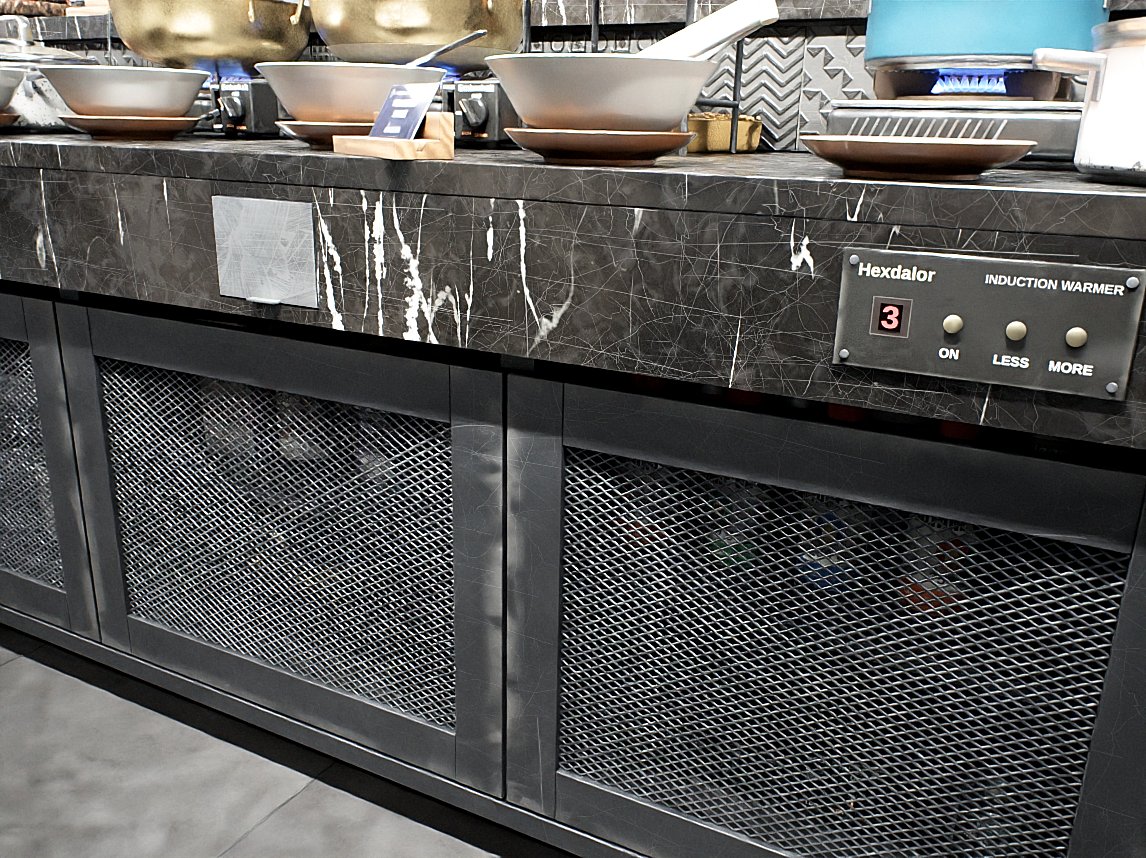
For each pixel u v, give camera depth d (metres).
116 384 1.314
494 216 0.866
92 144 1.104
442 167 0.878
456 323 0.915
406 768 1.142
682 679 0.936
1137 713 0.738
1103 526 0.716
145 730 1.343
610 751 1.001
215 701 1.286
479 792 1.099
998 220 0.674
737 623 0.962
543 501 0.951
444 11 1.234
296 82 1.031
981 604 0.981
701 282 0.789
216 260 1.044
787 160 1.084
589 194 0.816
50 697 1.414
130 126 1.251
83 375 1.245
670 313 0.809
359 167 0.922
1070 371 0.674
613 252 0.820
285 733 1.233
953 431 0.890
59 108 1.512
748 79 1.396
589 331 0.850
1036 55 0.757
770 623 0.945
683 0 1.391
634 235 0.807
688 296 0.798
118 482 1.289
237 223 1.014
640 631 1.356
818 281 0.744
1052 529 0.734
